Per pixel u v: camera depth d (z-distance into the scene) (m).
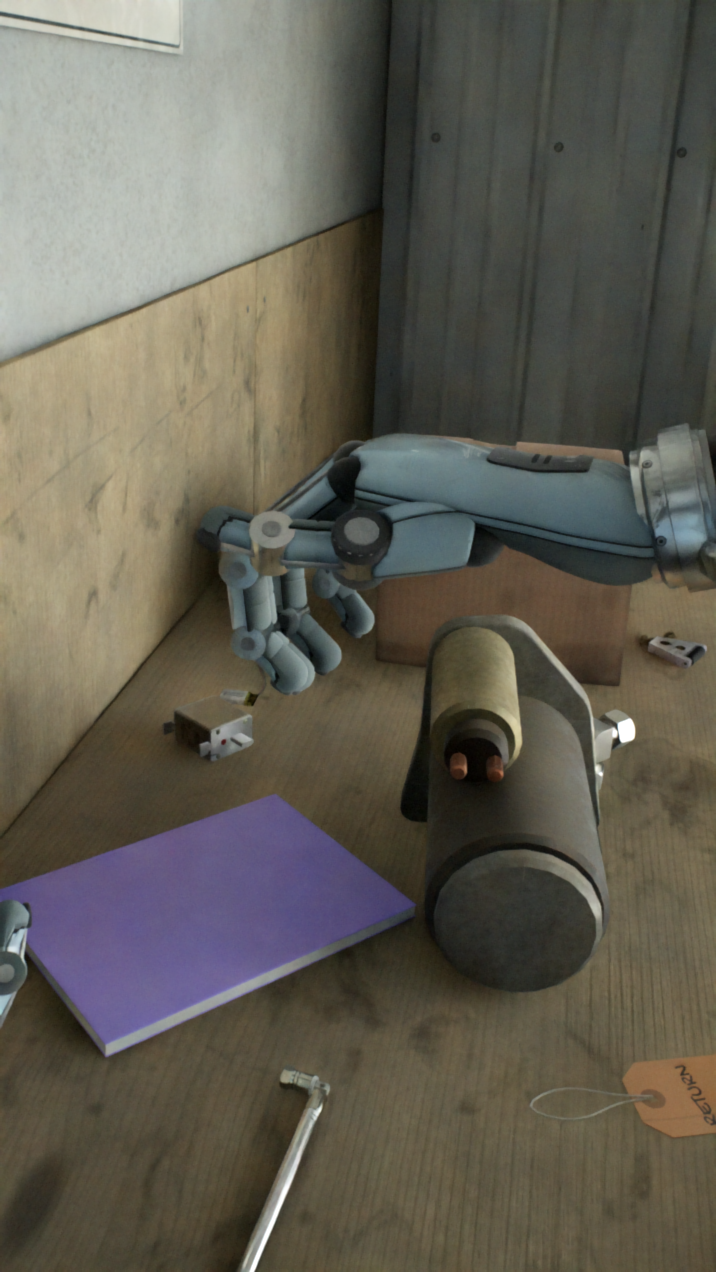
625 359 2.371
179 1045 0.691
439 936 0.721
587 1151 0.634
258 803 0.916
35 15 0.814
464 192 2.308
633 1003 0.742
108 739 1.018
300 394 1.750
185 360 1.199
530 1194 0.607
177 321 1.162
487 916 0.711
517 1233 0.585
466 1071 0.683
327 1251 0.571
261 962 0.746
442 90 2.250
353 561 0.459
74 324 0.944
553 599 1.131
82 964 0.737
